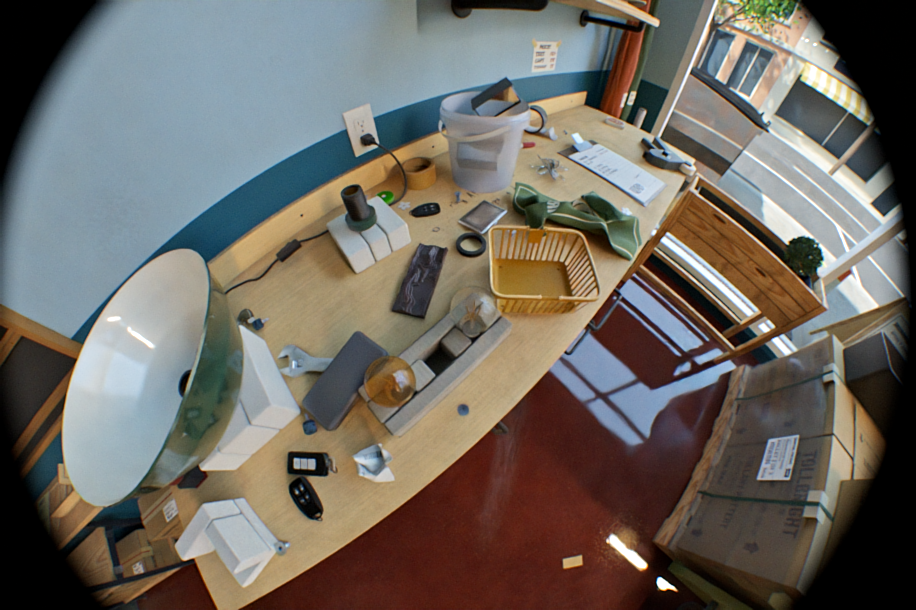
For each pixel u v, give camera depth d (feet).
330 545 0.805
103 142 0.561
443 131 2.103
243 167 1.259
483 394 1.159
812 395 1.572
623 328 4.342
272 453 1.018
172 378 0.873
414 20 1.236
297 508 0.886
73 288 0.717
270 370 1.138
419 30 1.315
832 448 0.973
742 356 3.714
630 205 1.829
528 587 2.346
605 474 3.103
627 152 2.350
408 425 0.999
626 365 3.973
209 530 0.593
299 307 1.458
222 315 0.673
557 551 2.593
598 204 1.697
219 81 0.833
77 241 0.655
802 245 1.803
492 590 2.369
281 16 0.793
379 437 1.073
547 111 2.809
